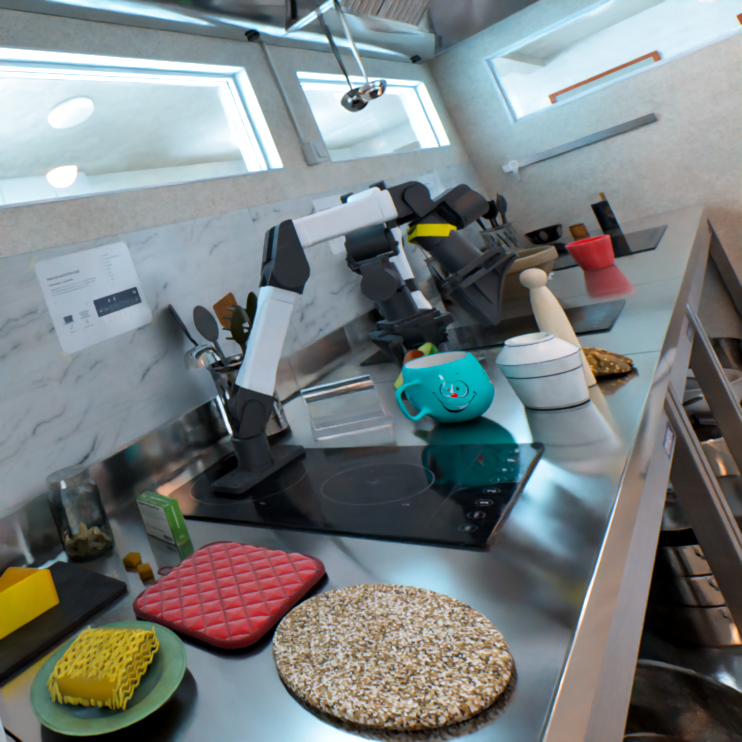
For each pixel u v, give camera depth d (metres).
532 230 2.921
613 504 0.583
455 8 2.815
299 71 2.150
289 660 0.501
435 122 2.987
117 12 1.498
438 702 0.408
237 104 1.933
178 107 3.948
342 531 0.704
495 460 0.751
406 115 7.241
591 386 0.899
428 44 2.833
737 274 2.408
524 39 2.817
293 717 0.450
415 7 2.548
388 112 6.646
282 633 0.540
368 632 0.503
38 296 1.121
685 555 1.093
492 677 0.413
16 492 0.971
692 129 2.435
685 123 2.448
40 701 0.548
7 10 1.326
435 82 3.130
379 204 0.979
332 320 1.737
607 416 0.780
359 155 8.235
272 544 0.736
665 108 2.485
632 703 0.970
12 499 0.963
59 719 0.514
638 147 2.571
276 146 1.877
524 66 6.048
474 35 2.842
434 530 0.636
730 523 0.929
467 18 2.859
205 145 5.293
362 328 1.782
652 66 2.493
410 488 0.752
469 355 0.921
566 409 0.845
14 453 0.990
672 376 1.039
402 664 0.454
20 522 0.934
